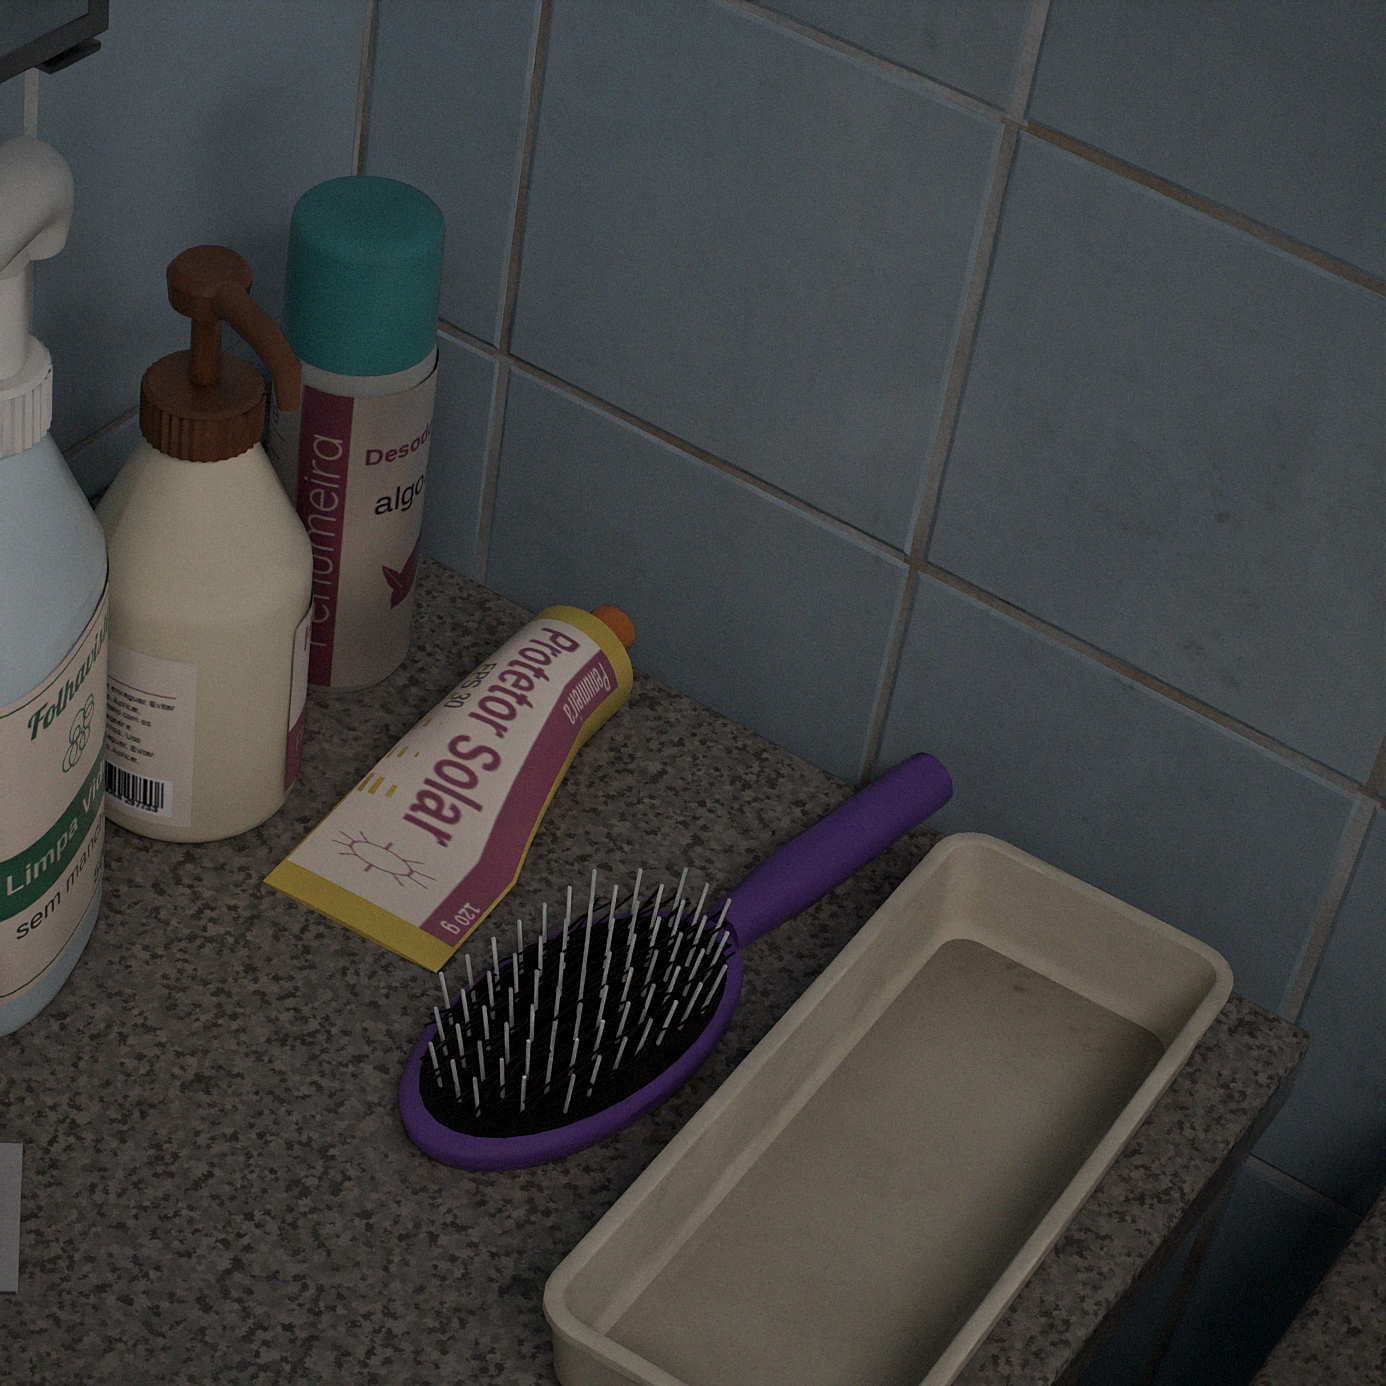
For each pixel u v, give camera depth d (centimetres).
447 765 90.9
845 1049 86.4
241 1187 80.3
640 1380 73.3
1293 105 78.1
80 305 88.4
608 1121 82.4
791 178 88.4
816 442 92.7
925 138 85.1
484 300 97.5
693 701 97.6
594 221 93.3
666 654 100.7
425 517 103.9
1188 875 92.8
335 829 90.4
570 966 85.2
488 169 94.6
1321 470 83.1
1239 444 84.2
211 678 85.3
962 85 83.5
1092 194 82.9
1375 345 80.2
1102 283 84.1
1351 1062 92.7
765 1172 82.8
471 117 94.0
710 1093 85.1
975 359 87.9
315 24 91.9
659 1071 83.7
